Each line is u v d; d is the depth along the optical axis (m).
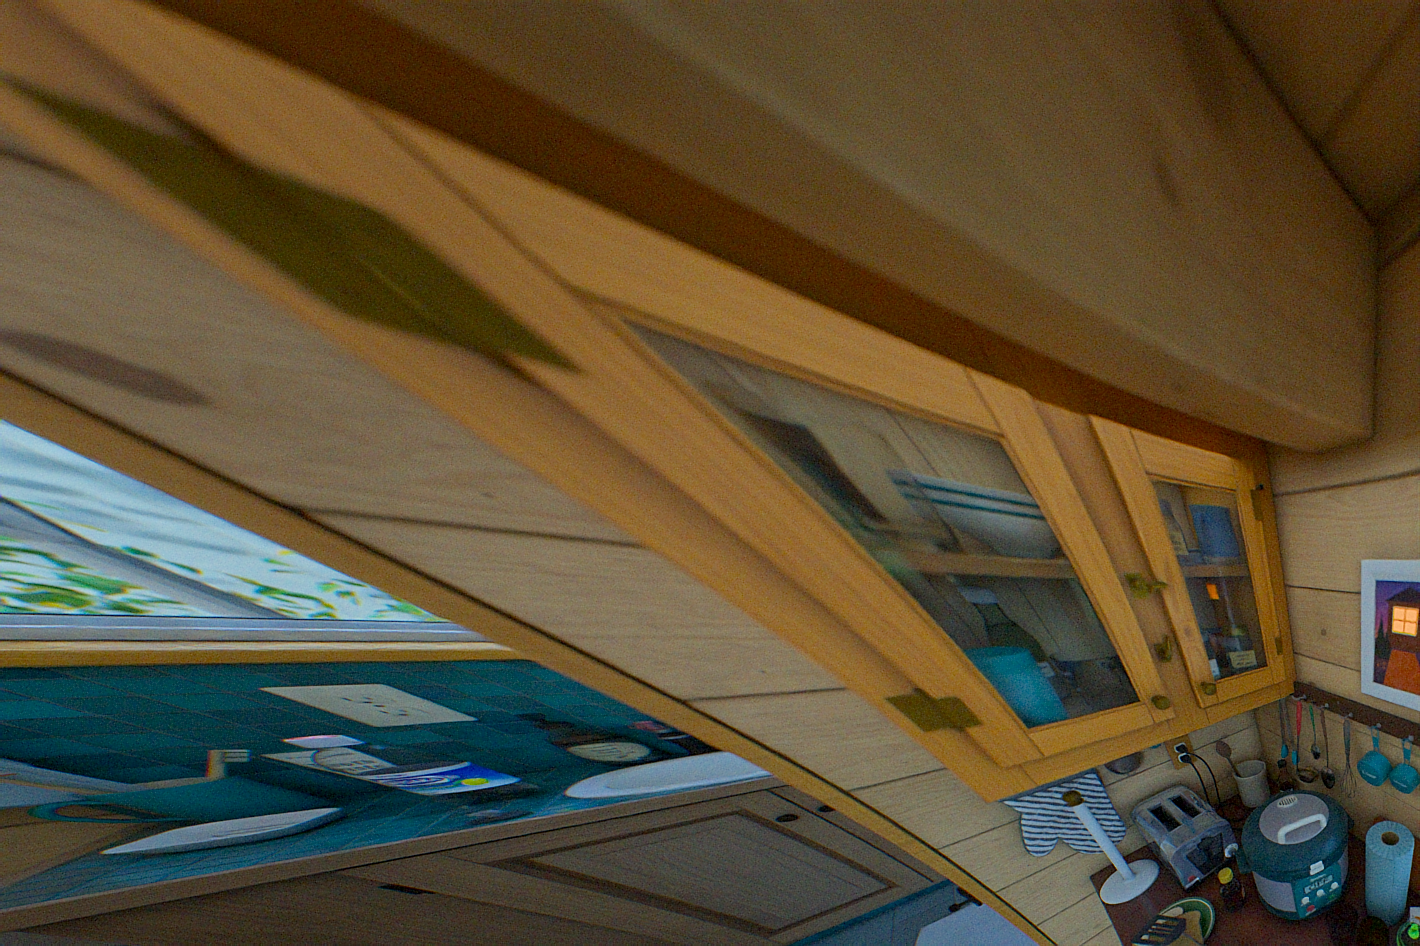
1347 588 0.650
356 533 0.465
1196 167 0.310
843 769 0.630
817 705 0.595
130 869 1.310
